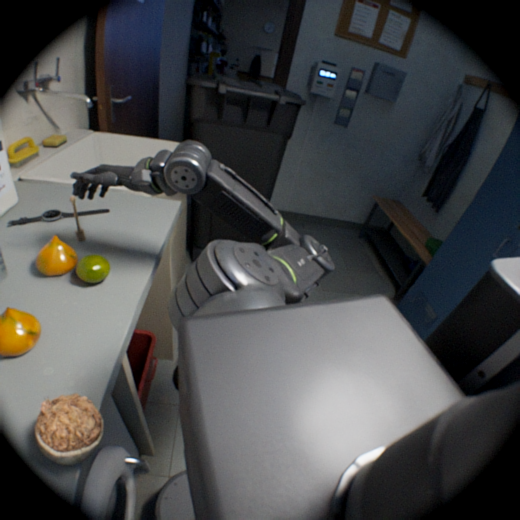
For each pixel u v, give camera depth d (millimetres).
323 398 136
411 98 2067
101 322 438
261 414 124
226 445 110
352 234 2806
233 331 158
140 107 1718
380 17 1675
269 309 178
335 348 162
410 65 1901
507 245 1071
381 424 129
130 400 637
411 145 2329
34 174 819
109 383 370
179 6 2340
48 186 738
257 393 131
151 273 559
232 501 94
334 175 2510
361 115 2165
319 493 101
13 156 761
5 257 496
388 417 133
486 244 1184
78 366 372
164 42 2214
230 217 475
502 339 153
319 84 1915
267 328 164
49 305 439
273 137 1475
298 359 151
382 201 2484
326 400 135
